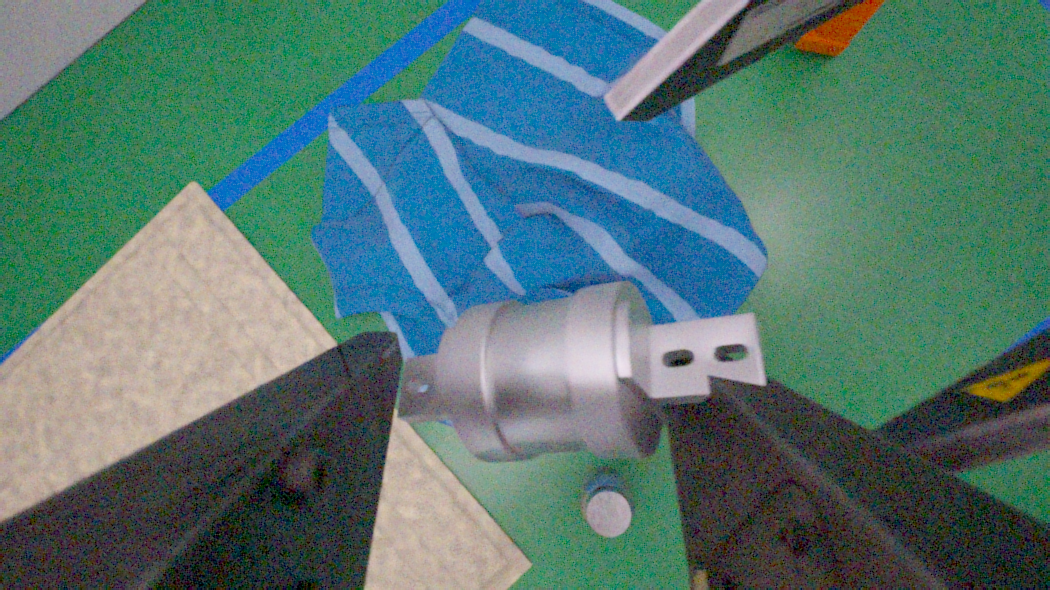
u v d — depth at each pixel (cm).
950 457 7.1
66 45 48.5
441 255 42.0
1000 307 38.3
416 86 45.6
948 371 38.2
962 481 5.7
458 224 41.8
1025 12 40.4
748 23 8.1
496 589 39.7
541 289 38.7
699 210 40.8
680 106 42.6
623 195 39.6
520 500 40.6
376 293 41.5
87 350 45.9
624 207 40.0
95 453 44.7
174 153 47.6
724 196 40.4
